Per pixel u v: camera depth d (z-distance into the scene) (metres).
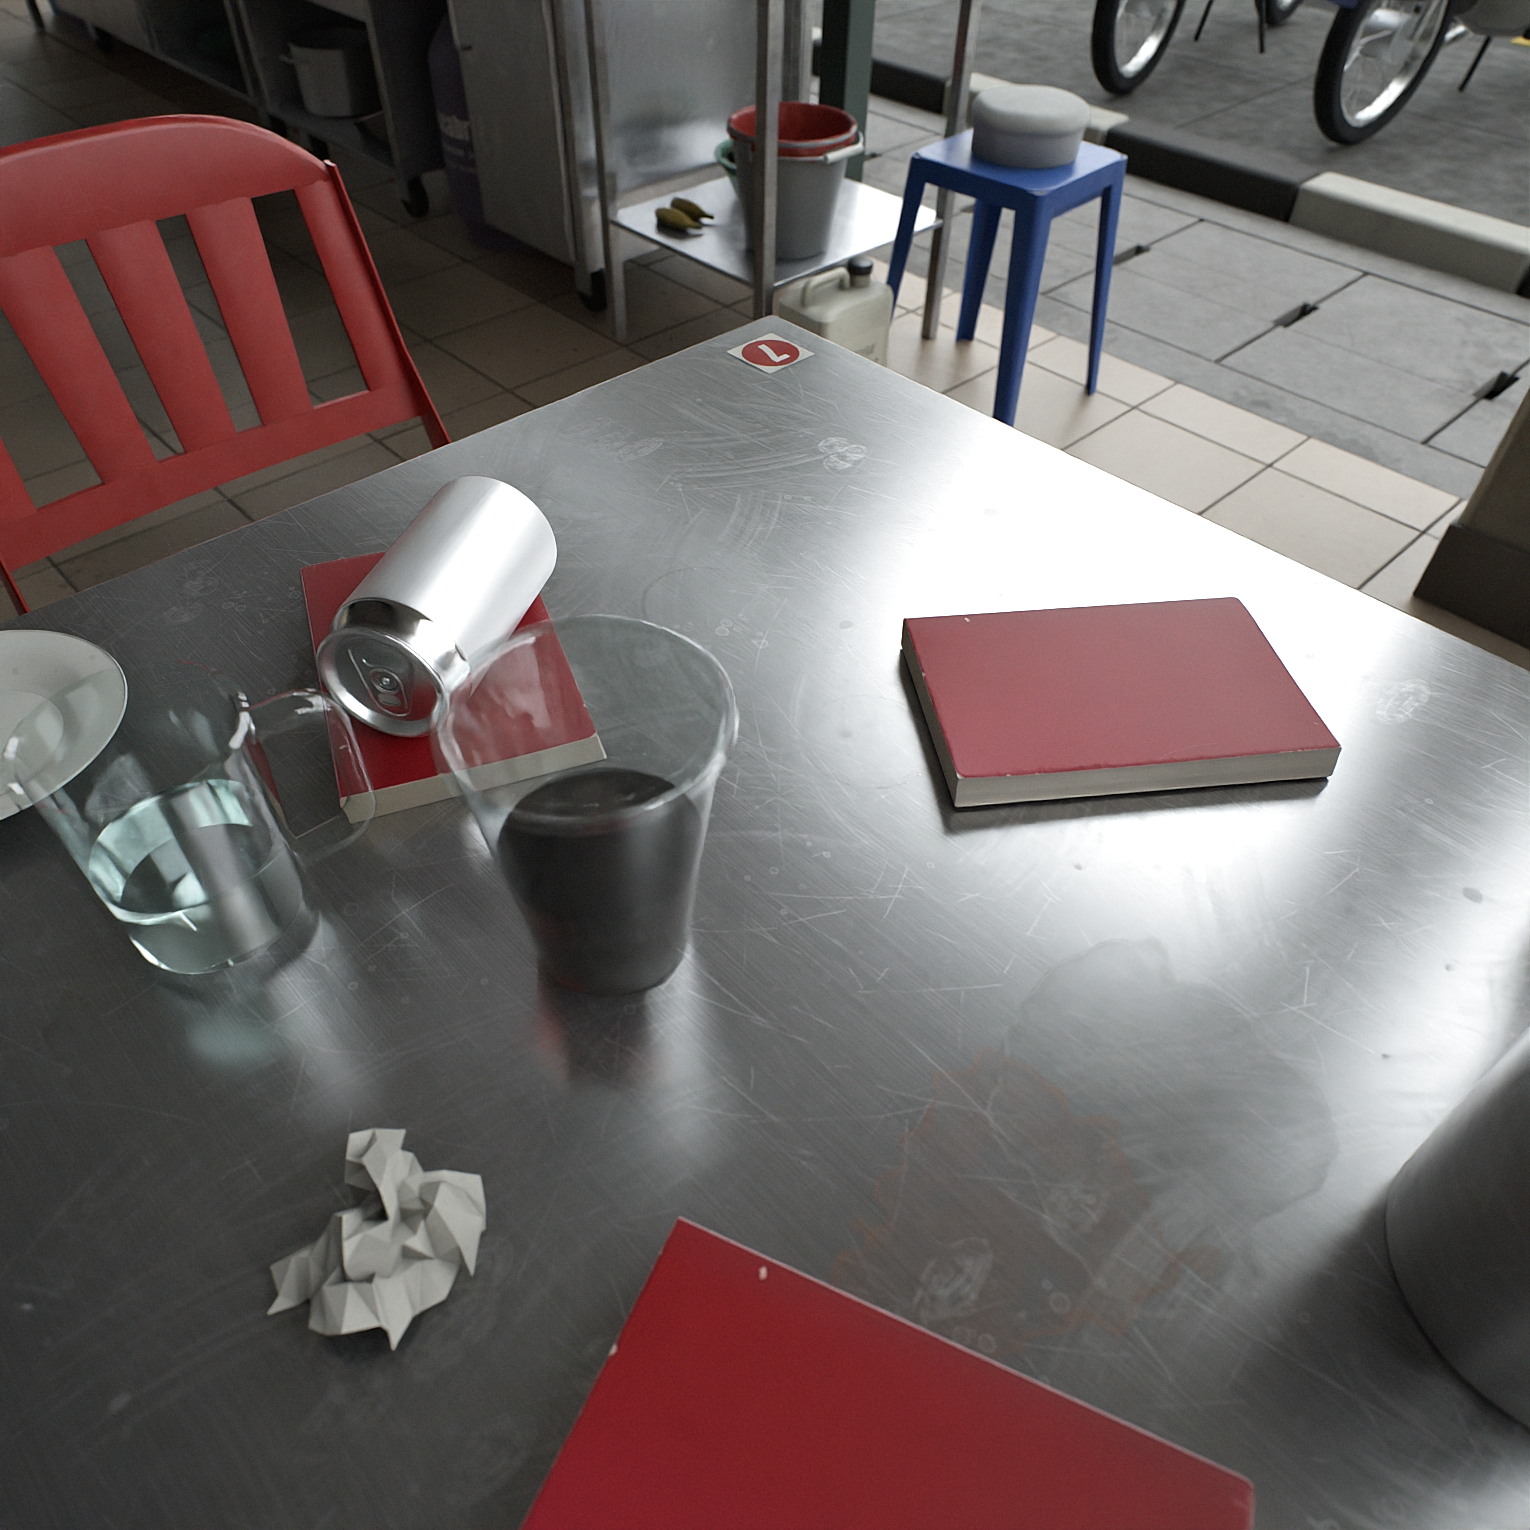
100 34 3.864
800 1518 0.304
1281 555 0.648
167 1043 0.419
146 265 0.941
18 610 0.961
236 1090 0.407
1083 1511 0.305
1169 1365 0.348
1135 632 0.569
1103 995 0.440
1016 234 1.947
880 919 0.464
